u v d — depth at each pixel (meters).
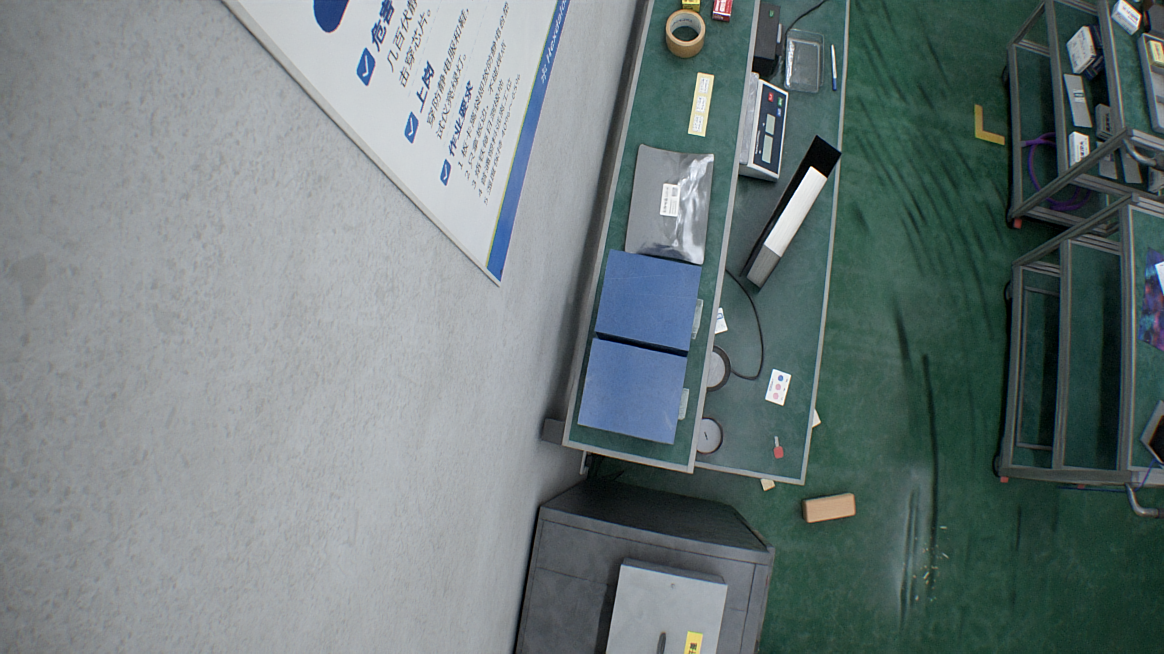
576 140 1.128
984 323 2.433
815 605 2.170
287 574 0.359
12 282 0.153
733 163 1.303
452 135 0.557
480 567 0.870
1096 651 2.058
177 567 0.250
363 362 0.452
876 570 2.197
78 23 0.166
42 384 0.169
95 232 0.192
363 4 0.366
